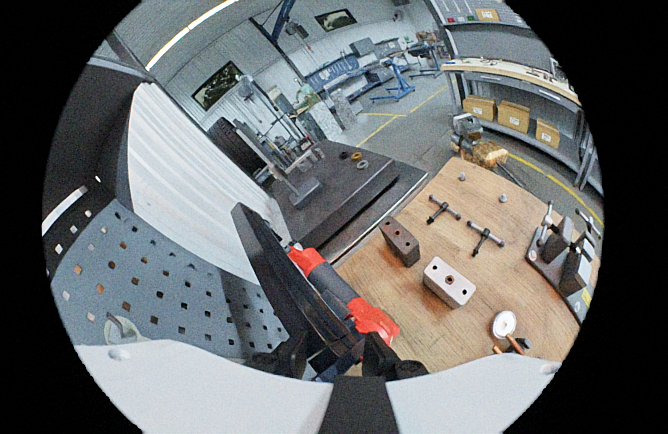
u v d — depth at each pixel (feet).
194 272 0.665
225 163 2.898
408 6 7.914
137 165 0.758
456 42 2.498
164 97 1.694
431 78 9.479
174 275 0.537
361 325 0.439
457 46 2.639
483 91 3.458
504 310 0.448
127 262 0.328
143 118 0.917
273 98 13.195
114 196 0.363
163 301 0.400
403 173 1.801
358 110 11.427
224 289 0.774
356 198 1.697
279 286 0.370
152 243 0.529
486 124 3.396
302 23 9.102
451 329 0.614
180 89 8.559
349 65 13.535
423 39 12.433
